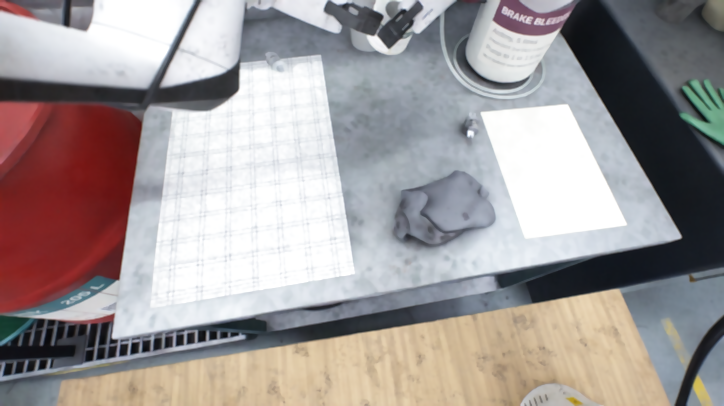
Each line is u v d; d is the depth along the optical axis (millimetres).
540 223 591
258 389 481
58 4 729
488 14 616
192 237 556
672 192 701
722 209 610
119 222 691
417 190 597
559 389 474
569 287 1087
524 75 701
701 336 1368
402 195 586
